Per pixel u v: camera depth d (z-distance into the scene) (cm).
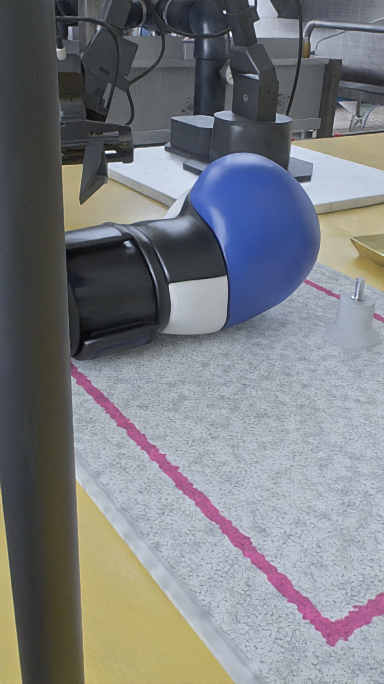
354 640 30.7
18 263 12.9
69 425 15.4
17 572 16.8
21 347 13.8
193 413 46.8
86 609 32.1
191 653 30.2
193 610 31.8
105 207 91.9
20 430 14.7
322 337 58.4
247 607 32.1
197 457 42.4
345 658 29.9
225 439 44.2
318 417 47.1
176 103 245.9
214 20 220.4
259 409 47.7
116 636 30.8
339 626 31.4
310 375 52.3
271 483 40.4
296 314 62.4
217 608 32.0
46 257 13.2
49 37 11.7
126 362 52.8
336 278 71.0
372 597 33.0
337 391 50.4
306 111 284.1
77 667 19.0
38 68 11.7
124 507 37.9
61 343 14.3
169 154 116.9
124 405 47.3
